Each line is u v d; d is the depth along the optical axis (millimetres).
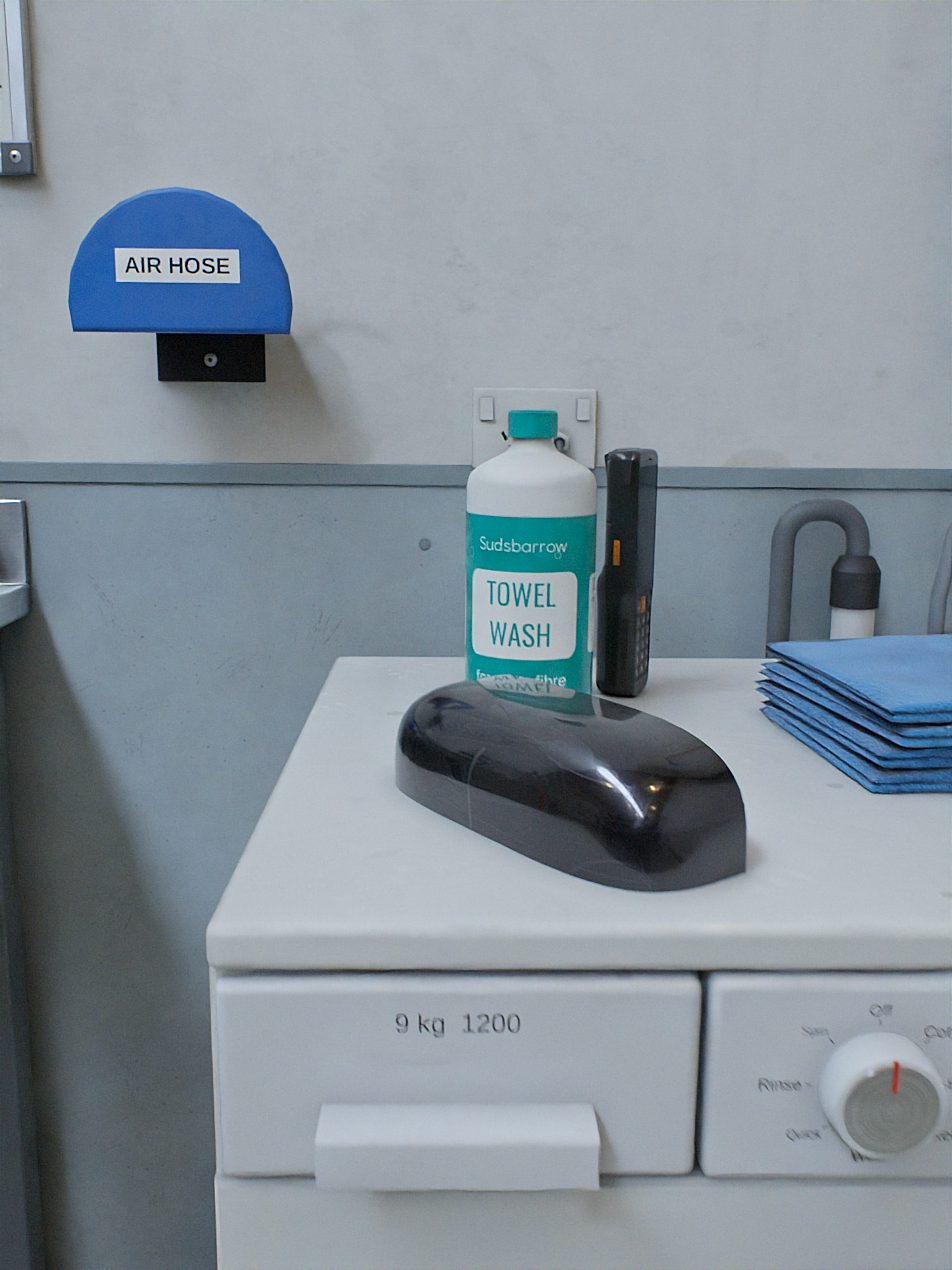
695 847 536
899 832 614
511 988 502
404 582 1113
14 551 1092
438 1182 489
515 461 773
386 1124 496
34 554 1102
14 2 996
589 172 1048
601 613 886
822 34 1029
